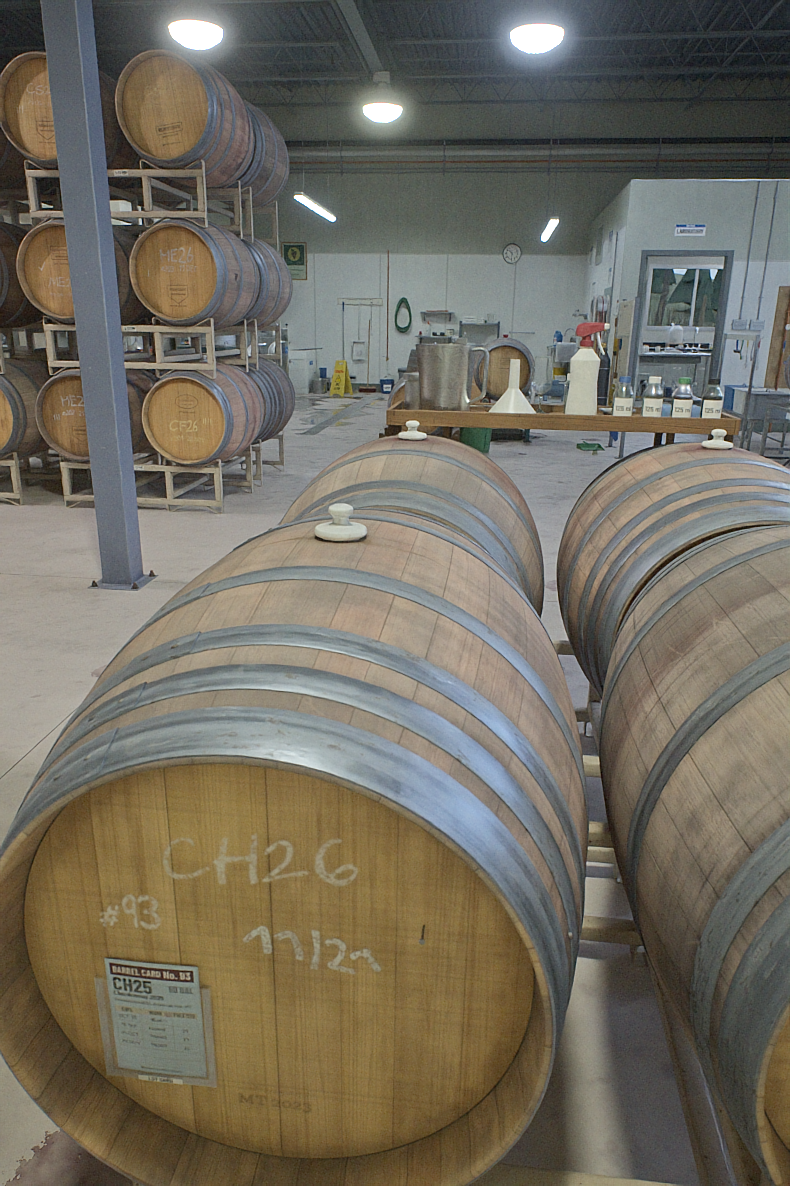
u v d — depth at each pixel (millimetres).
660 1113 1378
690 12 10385
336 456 8045
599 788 2343
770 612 1008
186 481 6295
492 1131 814
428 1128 873
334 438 9283
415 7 10399
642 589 1560
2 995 827
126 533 3950
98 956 845
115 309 3711
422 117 13930
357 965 810
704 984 810
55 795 717
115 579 4034
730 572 1183
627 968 1688
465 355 2121
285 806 759
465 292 14749
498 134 13880
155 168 5026
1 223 5412
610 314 10879
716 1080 827
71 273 3582
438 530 1287
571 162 13888
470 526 1642
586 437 9682
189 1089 892
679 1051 1344
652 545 1637
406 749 726
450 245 14526
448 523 1617
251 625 851
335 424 10549
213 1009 851
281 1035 851
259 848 778
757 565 1153
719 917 796
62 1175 1264
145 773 767
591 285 13282
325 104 13242
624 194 10192
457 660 875
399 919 786
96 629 3482
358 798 747
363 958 806
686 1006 866
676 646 1112
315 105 13299
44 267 5152
